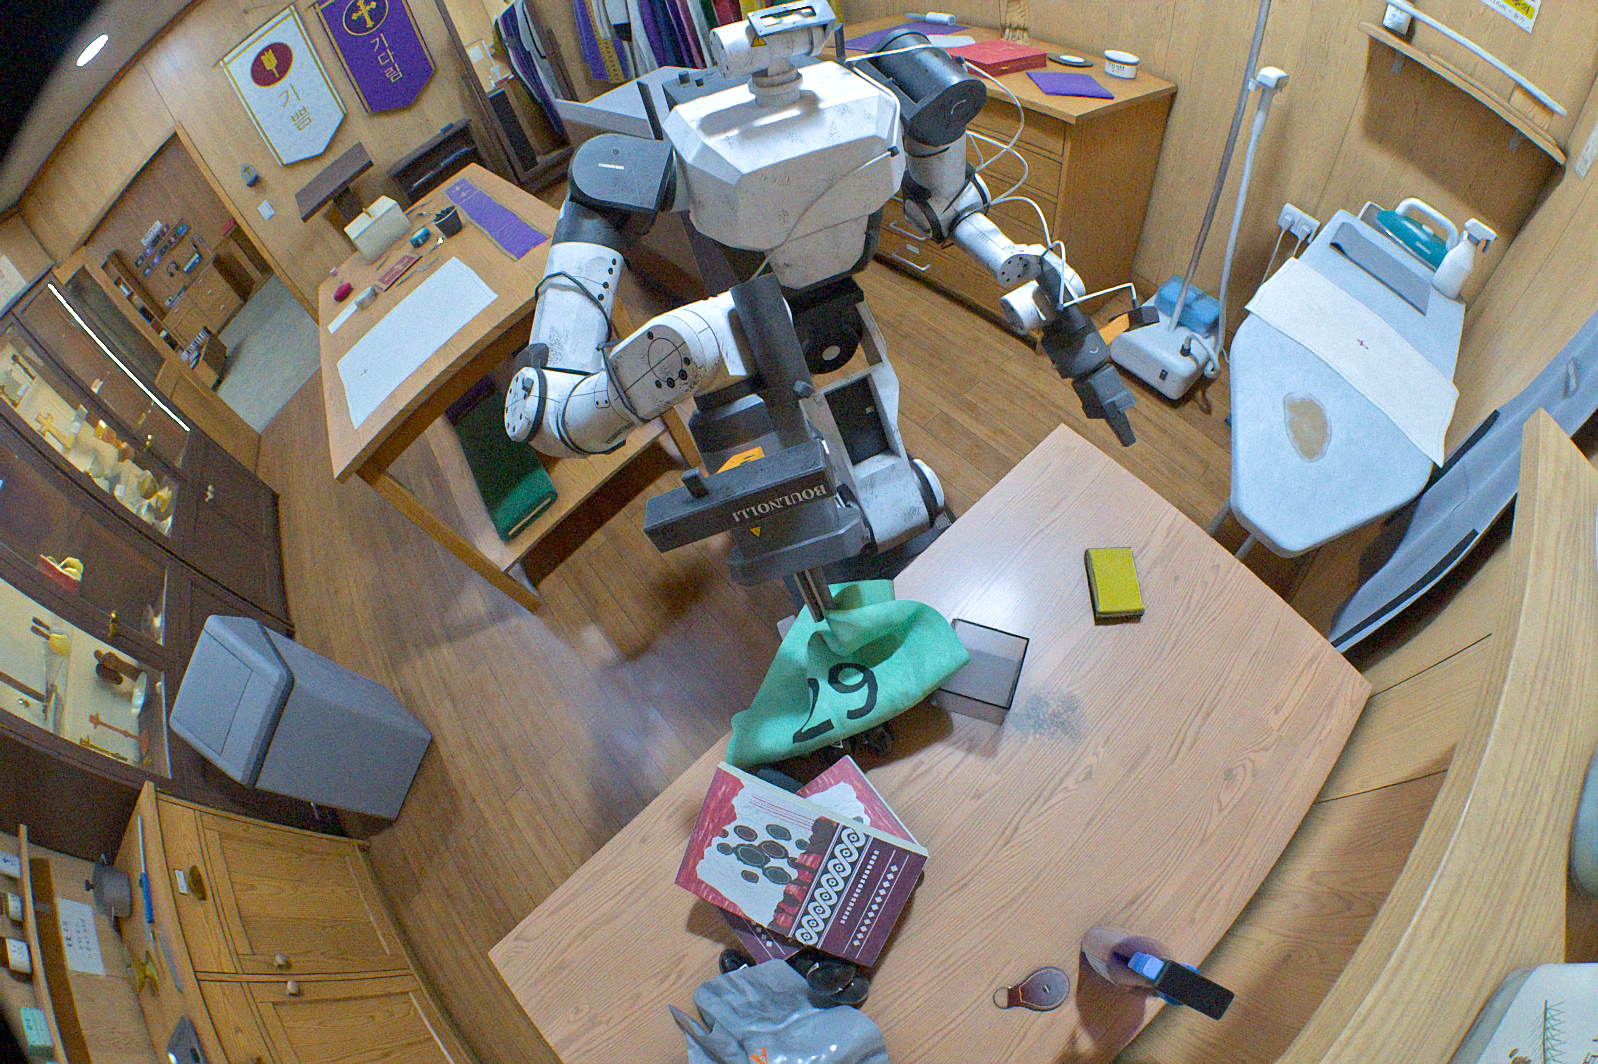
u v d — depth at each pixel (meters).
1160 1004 0.487
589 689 1.585
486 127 2.311
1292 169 1.222
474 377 1.092
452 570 1.803
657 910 0.572
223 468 1.674
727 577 1.696
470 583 1.772
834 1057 0.437
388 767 1.368
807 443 0.370
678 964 0.545
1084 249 1.655
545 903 0.575
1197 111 1.309
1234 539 1.623
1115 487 0.745
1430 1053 0.102
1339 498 0.682
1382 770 0.472
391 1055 0.830
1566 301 0.421
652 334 0.380
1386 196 1.032
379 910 1.217
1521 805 0.133
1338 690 0.605
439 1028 1.059
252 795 1.049
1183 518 0.720
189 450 1.398
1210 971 0.491
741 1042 0.454
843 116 0.534
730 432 0.424
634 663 1.608
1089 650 0.660
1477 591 0.469
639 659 1.612
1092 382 0.813
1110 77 1.270
